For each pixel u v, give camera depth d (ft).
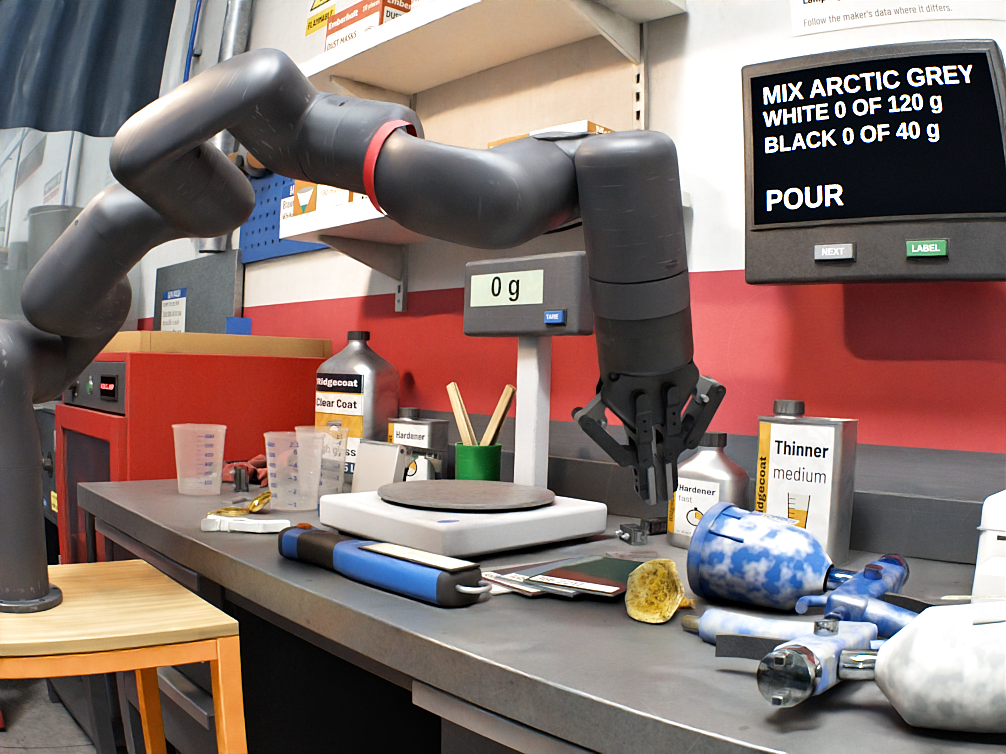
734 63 3.926
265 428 5.618
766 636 2.009
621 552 3.343
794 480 3.138
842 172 3.088
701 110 4.076
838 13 3.490
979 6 2.924
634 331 2.030
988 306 3.077
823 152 3.143
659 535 3.794
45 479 6.841
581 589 2.642
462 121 5.347
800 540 2.441
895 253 2.958
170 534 3.460
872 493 3.370
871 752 1.428
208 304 7.707
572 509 3.506
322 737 3.789
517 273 3.807
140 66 8.536
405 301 5.714
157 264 9.007
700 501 3.396
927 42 2.783
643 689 1.858
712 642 2.188
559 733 1.880
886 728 1.538
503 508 3.312
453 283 5.388
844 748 1.465
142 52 8.526
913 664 1.454
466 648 2.137
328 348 6.128
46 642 2.282
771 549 2.450
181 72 8.875
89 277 2.533
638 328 2.025
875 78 2.954
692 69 4.105
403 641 2.290
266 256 7.001
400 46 4.727
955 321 3.188
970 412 3.141
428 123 5.592
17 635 2.264
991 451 3.068
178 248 8.570
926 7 3.146
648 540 3.673
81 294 2.547
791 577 2.399
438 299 5.490
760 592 2.460
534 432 3.848
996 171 2.619
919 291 3.305
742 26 3.880
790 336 3.756
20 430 2.557
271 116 2.223
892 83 2.903
